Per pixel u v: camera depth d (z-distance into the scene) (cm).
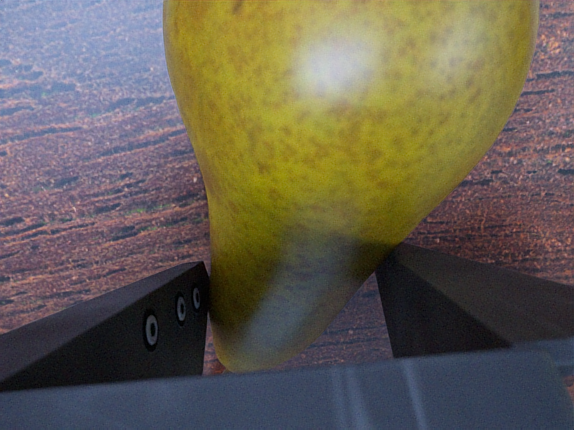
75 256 15.7
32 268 15.7
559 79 14.6
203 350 13.1
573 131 15.3
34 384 5.5
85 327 7.0
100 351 7.2
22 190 14.7
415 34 6.8
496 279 7.2
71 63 13.5
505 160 15.5
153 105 14.1
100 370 7.1
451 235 16.4
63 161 14.5
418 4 6.7
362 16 6.7
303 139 7.5
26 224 15.1
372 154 7.5
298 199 8.3
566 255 17.0
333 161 7.6
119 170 14.7
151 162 14.7
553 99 14.9
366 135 7.3
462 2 6.8
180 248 15.8
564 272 17.3
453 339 6.3
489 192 15.9
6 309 16.2
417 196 8.6
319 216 8.6
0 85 13.5
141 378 8.6
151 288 10.0
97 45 13.3
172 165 14.8
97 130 14.2
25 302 16.2
